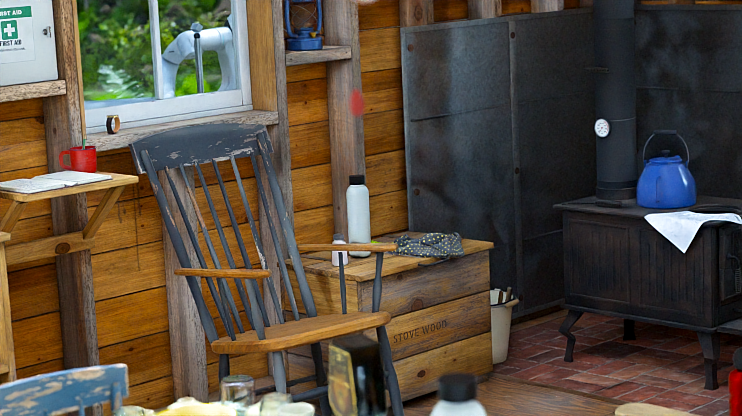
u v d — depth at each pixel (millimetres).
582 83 6941
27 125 5213
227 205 5425
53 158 5247
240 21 5762
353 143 6069
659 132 5948
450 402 2276
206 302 5807
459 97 6396
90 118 5346
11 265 5216
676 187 5877
